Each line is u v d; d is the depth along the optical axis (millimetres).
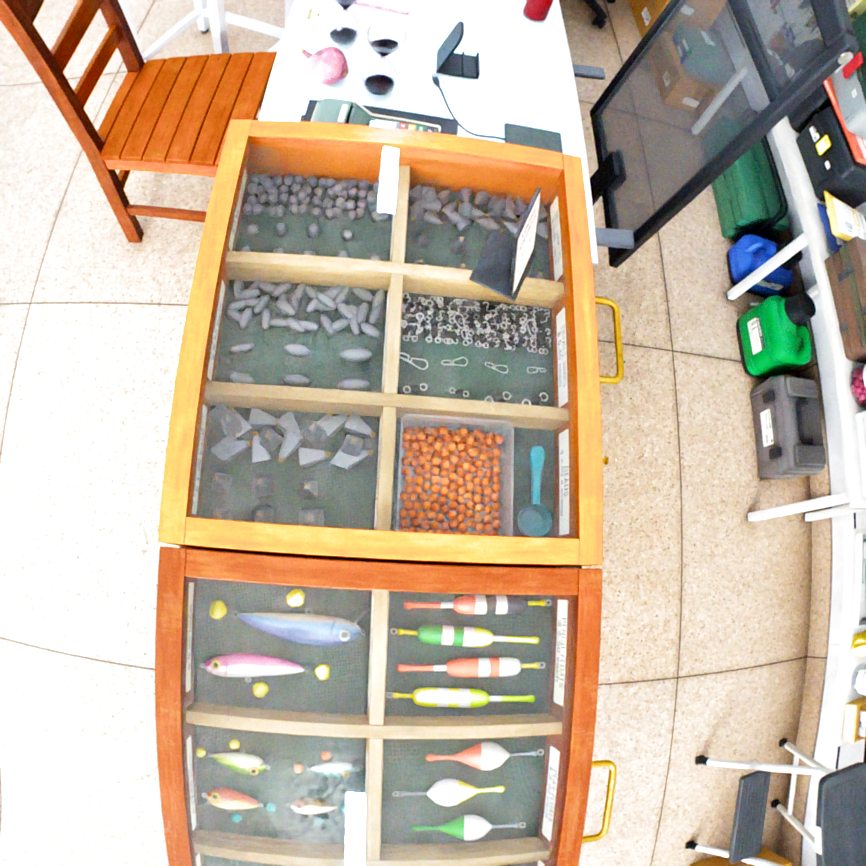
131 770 1309
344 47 958
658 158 1052
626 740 1506
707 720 1547
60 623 1366
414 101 946
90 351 1526
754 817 1266
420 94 952
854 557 1242
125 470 1478
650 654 1567
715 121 857
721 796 1498
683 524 1659
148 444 1500
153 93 1228
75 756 1287
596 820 1444
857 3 1188
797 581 1679
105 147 1180
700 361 1780
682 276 1839
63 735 1295
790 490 1739
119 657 1375
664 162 1031
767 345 1659
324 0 986
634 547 1624
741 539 1677
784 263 1709
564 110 990
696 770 1509
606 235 1100
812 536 1714
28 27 783
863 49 1124
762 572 1666
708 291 1844
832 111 1249
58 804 1238
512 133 936
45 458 1448
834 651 1490
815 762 1274
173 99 1230
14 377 1476
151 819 1283
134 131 1198
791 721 1579
